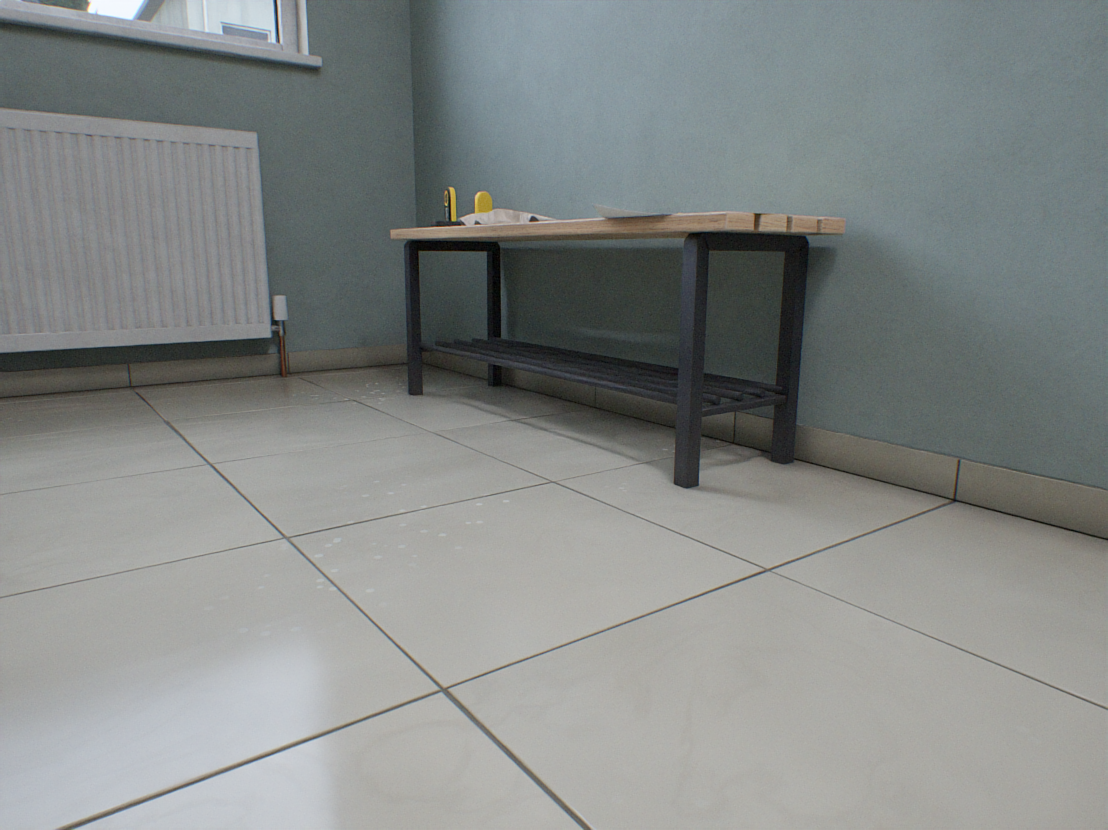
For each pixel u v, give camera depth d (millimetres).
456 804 539
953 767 582
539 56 1969
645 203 1717
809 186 1372
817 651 751
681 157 1613
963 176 1155
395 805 538
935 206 1194
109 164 2004
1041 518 1115
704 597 868
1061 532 1081
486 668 717
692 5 1541
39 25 1923
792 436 1424
